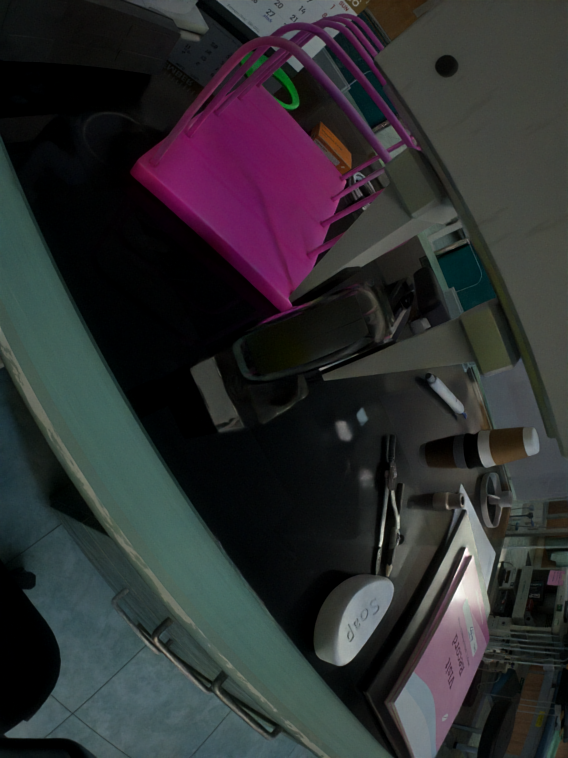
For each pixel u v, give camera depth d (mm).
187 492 227
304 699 253
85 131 225
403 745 300
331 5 374
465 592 428
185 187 257
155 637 384
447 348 109
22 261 191
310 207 365
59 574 735
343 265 129
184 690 842
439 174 97
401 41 78
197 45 334
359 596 276
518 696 1861
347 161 461
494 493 630
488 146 75
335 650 239
